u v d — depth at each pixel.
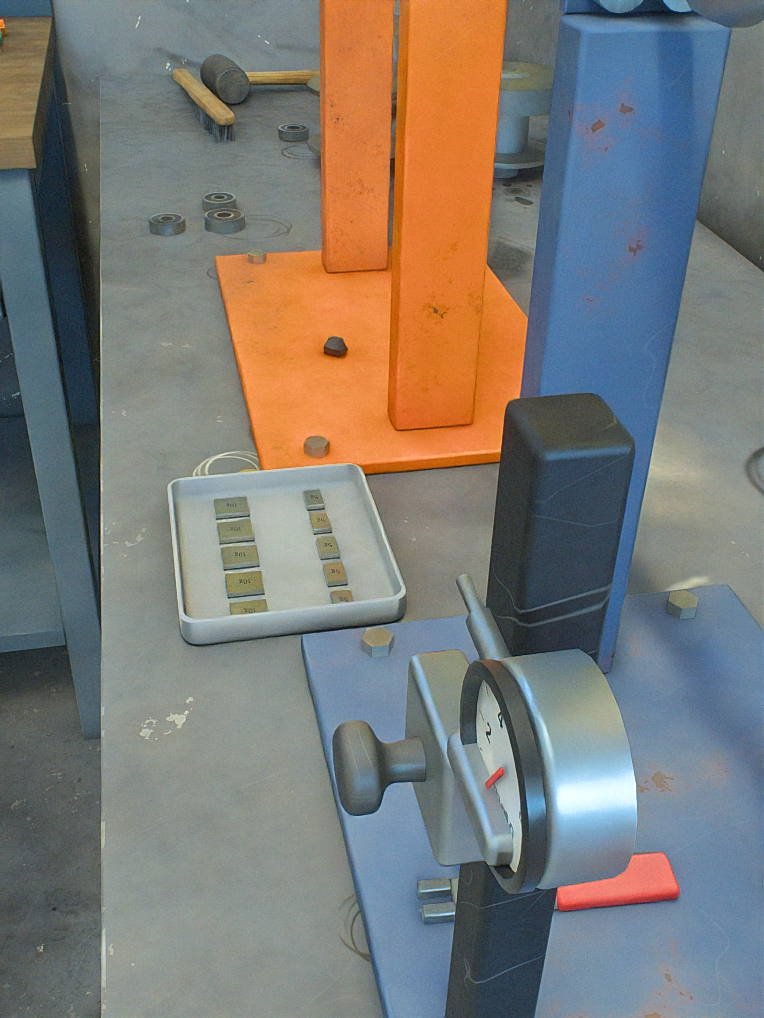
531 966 0.330
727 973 0.446
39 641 1.541
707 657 0.604
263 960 0.459
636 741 0.551
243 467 0.777
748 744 0.551
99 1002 1.314
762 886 0.481
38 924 1.399
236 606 0.638
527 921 0.316
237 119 1.519
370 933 0.458
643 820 0.510
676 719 0.564
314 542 0.699
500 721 0.231
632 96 0.415
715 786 0.528
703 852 0.495
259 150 1.402
